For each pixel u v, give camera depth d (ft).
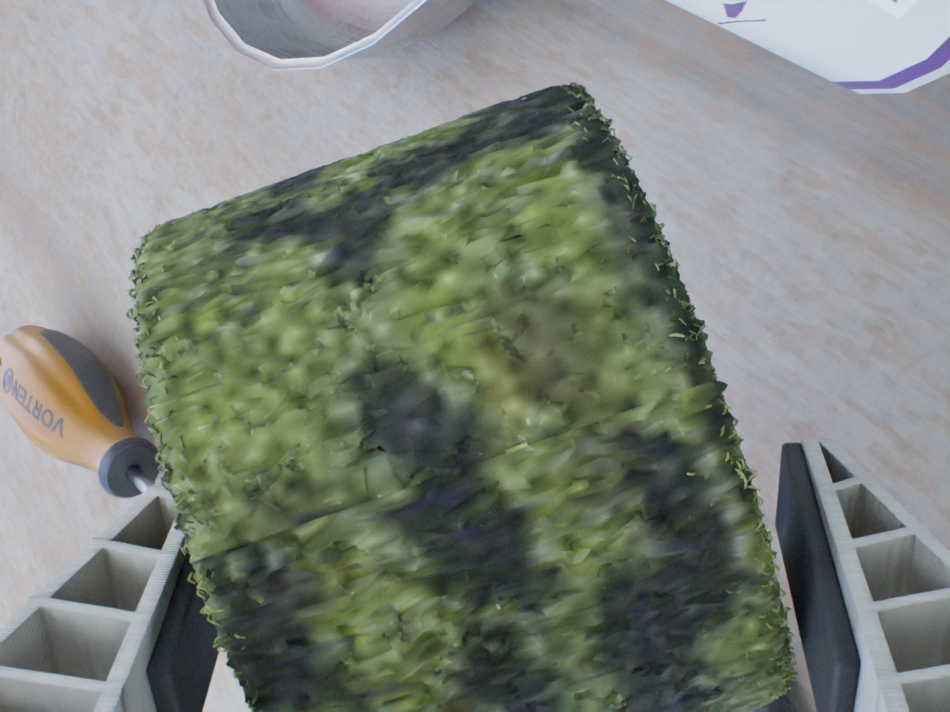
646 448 0.365
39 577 1.517
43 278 1.589
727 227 0.877
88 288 1.502
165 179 1.404
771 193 0.854
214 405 0.373
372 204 0.403
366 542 0.363
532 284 0.372
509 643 0.373
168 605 0.388
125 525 0.413
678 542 0.370
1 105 1.742
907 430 0.768
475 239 0.384
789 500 0.429
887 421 0.778
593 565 0.368
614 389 0.364
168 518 0.431
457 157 0.410
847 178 0.815
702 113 0.901
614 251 0.374
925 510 0.754
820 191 0.828
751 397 0.849
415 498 0.364
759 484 0.838
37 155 1.641
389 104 1.145
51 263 1.578
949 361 0.754
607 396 0.364
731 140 0.881
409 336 0.373
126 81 1.493
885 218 0.793
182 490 0.366
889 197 0.792
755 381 0.848
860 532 0.423
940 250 0.765
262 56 1.076
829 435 0.805
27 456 1.570
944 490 0.747
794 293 0.834
